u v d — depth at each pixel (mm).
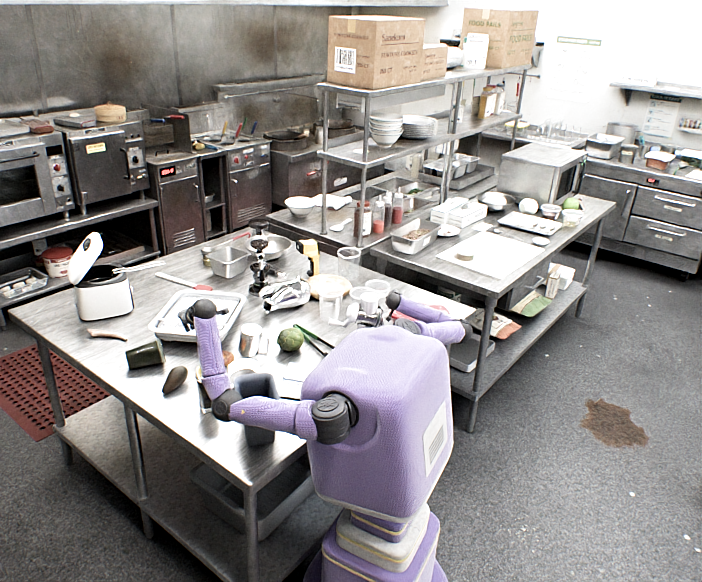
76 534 2516
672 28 4984
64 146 3930
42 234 3885
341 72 2907
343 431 1560
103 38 4608
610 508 2763
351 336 1898
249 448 1809
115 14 4622
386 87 2890
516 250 3165
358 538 1921
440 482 2864
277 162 5314
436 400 1753
